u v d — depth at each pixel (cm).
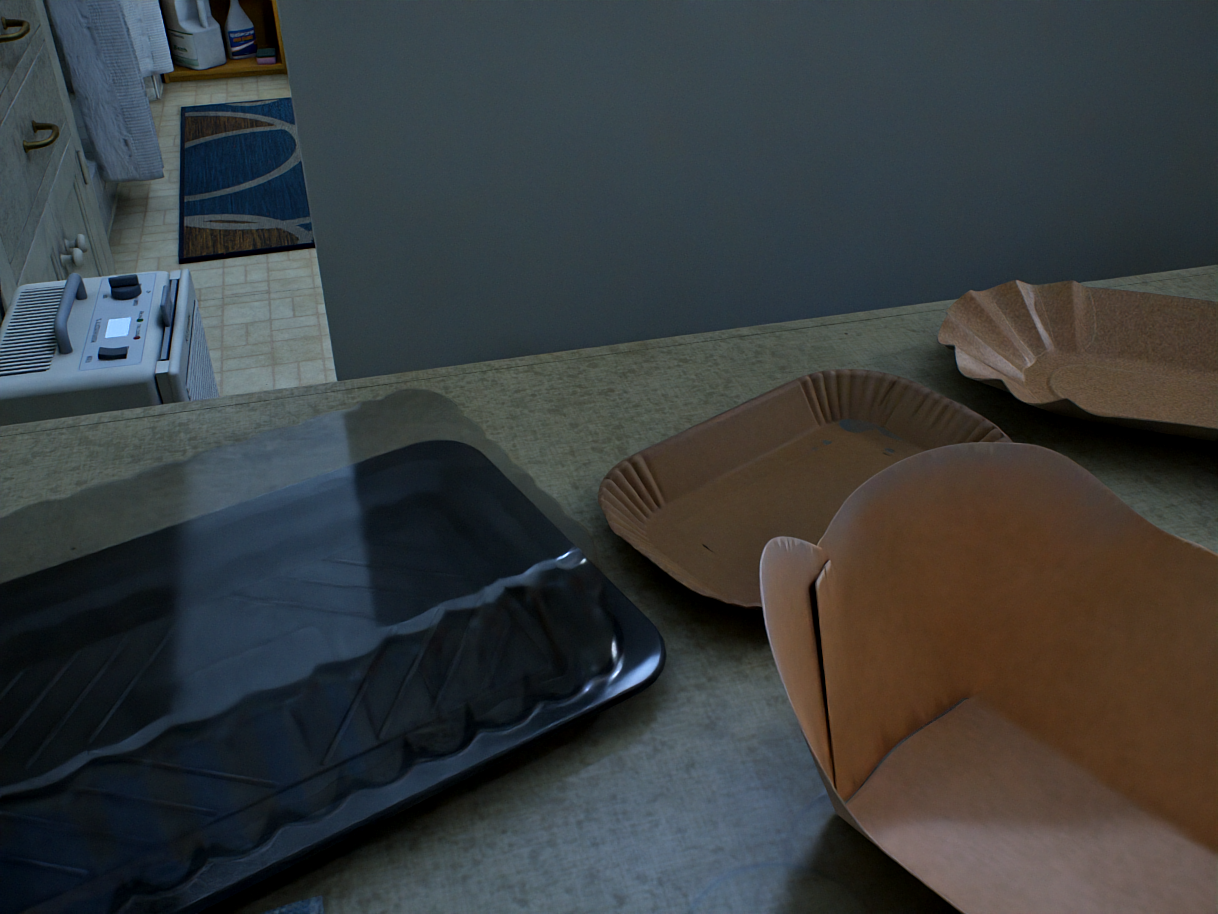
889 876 28.5
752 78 63.4
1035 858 28.9
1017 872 28.5
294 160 325.4
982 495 31.6
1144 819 29.9
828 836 29.5
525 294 67.7
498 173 63.0
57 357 136.9
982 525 31.9
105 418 45.9
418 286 65.7
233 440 44.6
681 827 29.7
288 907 27.5
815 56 63.5
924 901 28.0
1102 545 31.4
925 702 32.5
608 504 38.7
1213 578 29.9
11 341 139.7
